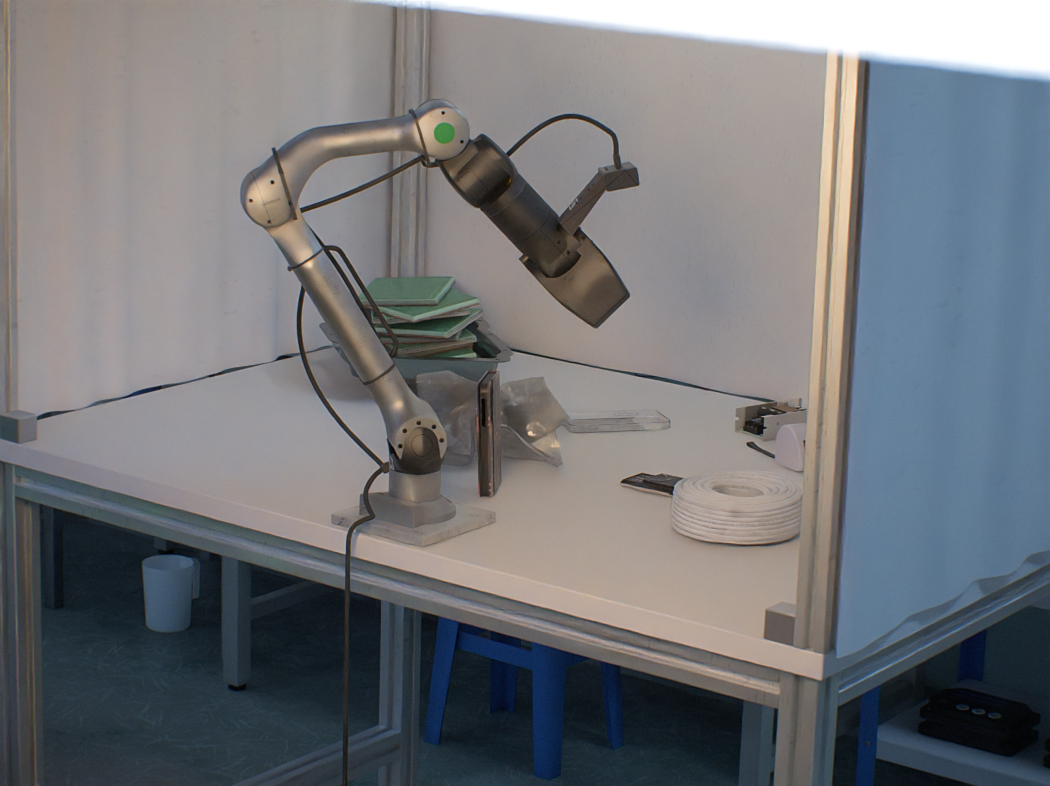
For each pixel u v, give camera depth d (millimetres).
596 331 4277
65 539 6338
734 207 4081
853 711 4895
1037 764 4628
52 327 3875
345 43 4272
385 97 4389
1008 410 3225
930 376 3053
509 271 4375
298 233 3303
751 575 3249
